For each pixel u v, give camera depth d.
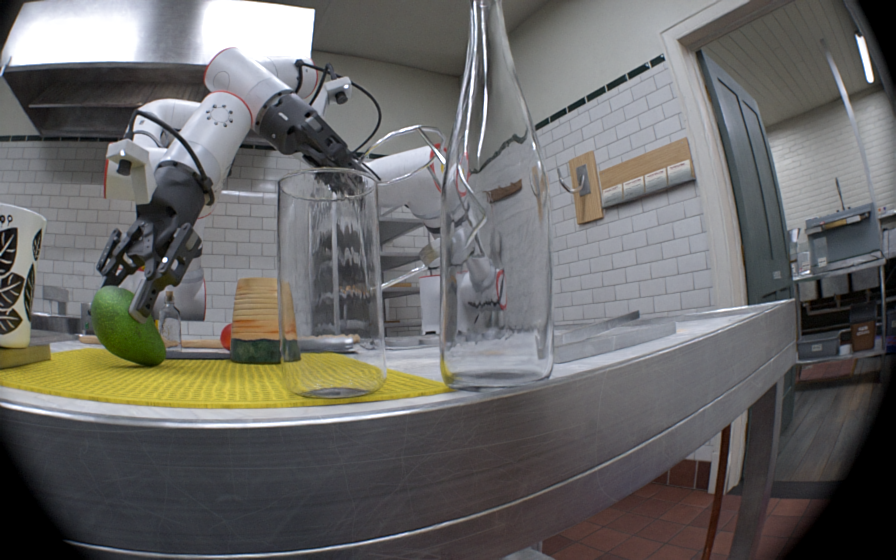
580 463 0.218
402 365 0.469
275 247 2.519
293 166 2.667
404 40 2.880
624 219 2.001
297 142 0.568
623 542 1.169
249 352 0.451
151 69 2.109
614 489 0.227
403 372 0.410
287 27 1.844
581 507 0.212
